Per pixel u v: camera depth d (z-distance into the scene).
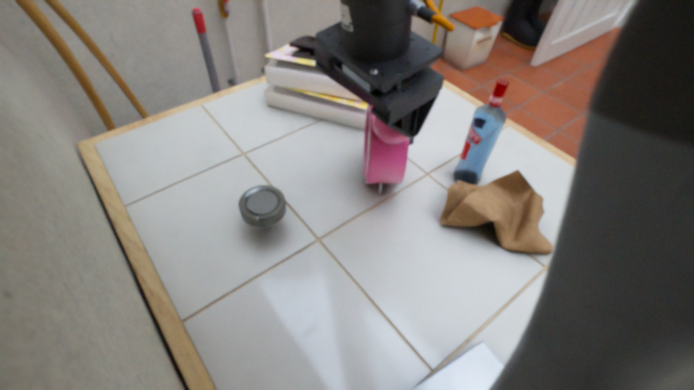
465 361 0.355
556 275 0.114
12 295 0.148
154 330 0.381
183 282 0.420
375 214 0.493
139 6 1.175
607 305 0.097
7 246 0.167
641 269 0.087
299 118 0.625
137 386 0.222
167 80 1.371
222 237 0.462
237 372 0.360
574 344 0.111
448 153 0.578
